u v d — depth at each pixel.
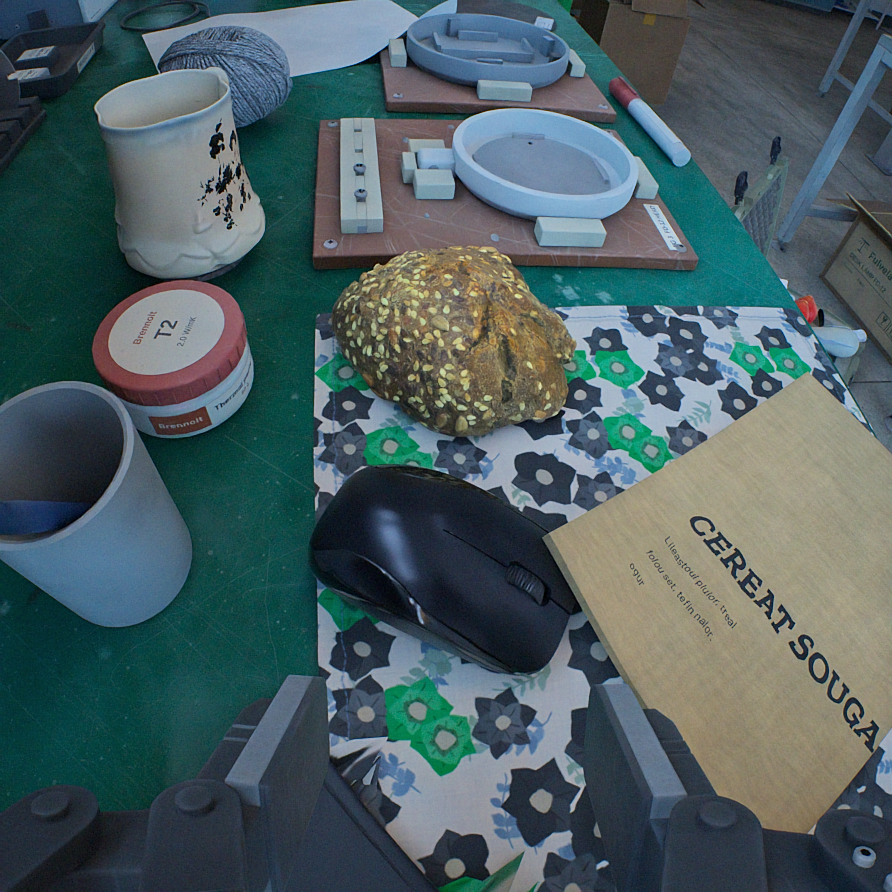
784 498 0.255
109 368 0.224
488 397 0.248
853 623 0.221
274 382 0.274
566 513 0.247
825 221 1.937
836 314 1.614
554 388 0.264
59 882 0.055
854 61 3.445
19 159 0.379
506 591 0.194
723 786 0.182
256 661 0.202
